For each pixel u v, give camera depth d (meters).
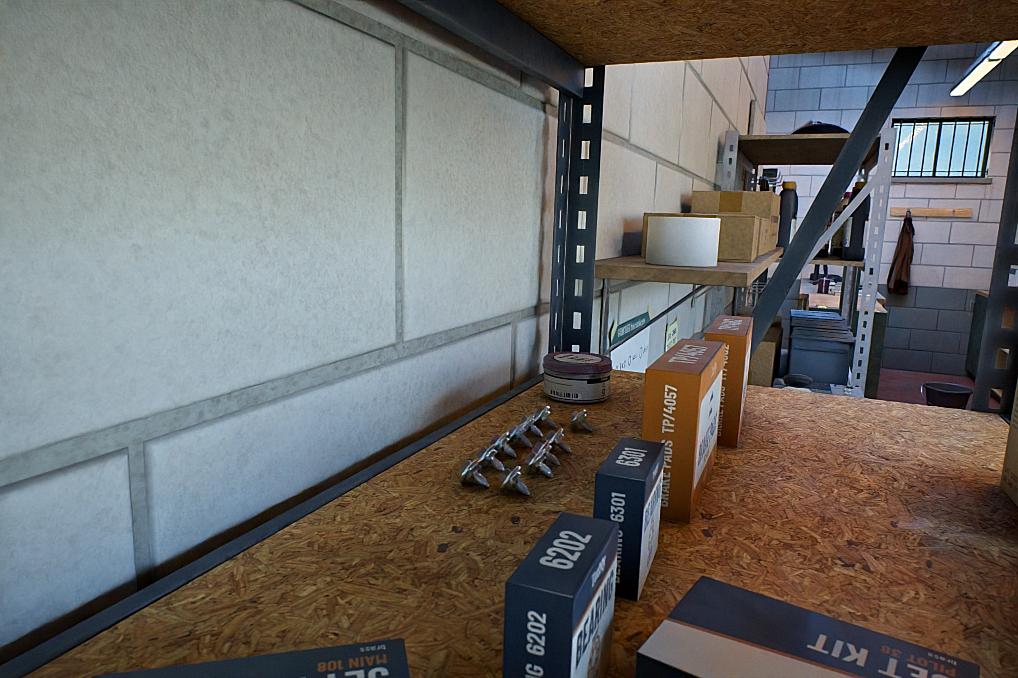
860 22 0.549
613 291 1.103
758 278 7.860
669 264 0.888
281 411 0.406
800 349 2.093
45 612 0.284
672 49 0.652
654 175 1.289
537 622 0.202
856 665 0.218
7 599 0.270
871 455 0.504
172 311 0.328
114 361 0.302
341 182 0.436
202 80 0.331
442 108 0.542
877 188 1.898
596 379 0.616
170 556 0.342
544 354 0.821
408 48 0.496
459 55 0.559
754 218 1.006
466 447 0.493
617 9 0.536
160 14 0.307
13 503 0.268
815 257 2.177
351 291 0.457
